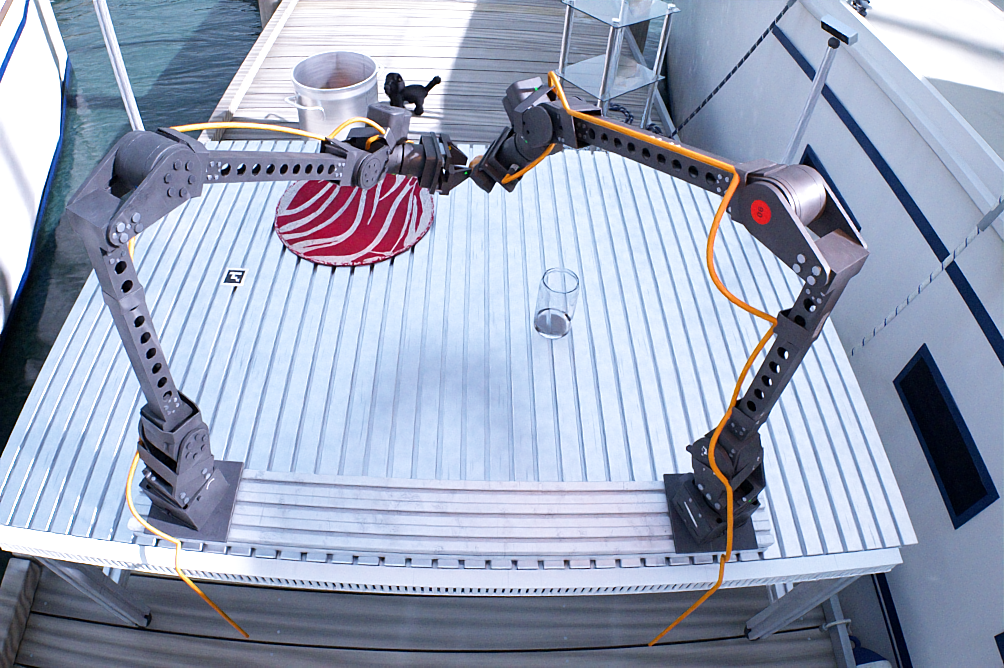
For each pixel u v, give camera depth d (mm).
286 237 1394
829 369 1239
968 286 1464
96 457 1011
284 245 1394
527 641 1494
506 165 1056
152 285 1280
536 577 935
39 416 1042
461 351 1218
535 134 940
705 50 3769
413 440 1083
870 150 1904
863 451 1107
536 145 958
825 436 1127
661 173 1656
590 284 1359
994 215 1300
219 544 920
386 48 3557
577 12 4102
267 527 919
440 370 1186
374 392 1157
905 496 1678
